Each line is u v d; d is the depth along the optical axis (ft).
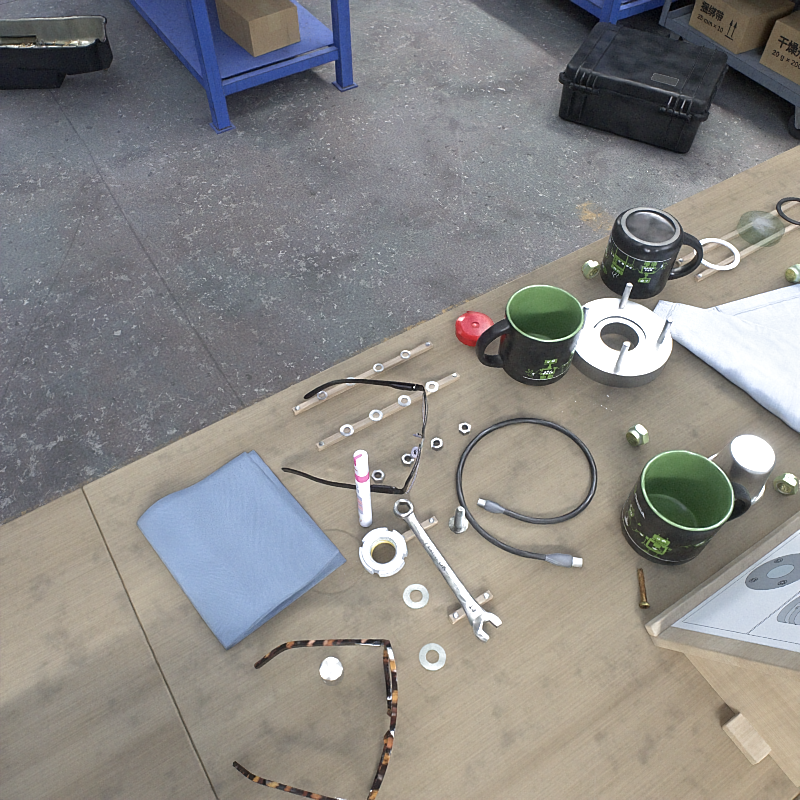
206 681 2.234
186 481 2.650
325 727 2.158
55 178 7.858
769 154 8.188
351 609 2.372
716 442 2.762
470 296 6.829
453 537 2.526
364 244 7.244
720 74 7.991
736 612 2.146
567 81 8.065
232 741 2.133
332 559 2.469
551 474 2.676
